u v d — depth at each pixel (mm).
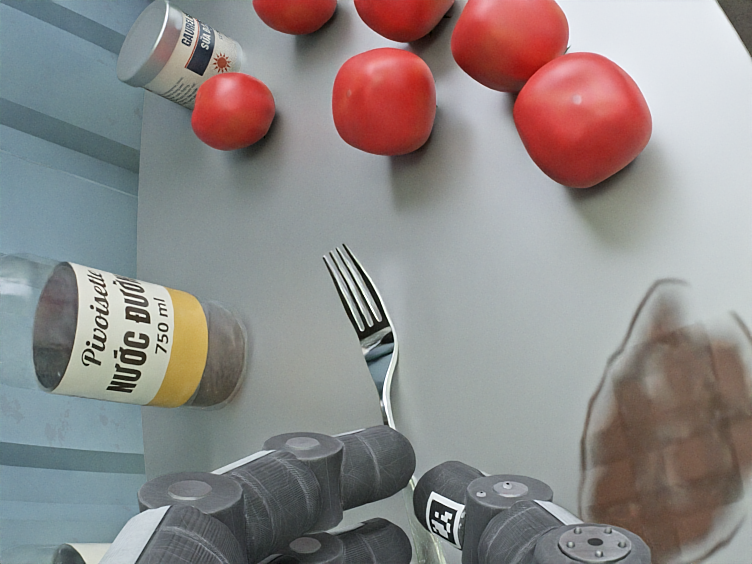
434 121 358
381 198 371
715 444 228
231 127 417
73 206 620
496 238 317
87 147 676
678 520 230
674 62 270
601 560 112
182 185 520
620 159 250
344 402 358
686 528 227
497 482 165
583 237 287
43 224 580
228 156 483
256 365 411
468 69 299
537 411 284
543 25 268
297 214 415
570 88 242
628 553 114
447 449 310
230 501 116
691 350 243
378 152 336
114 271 642
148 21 463
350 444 161
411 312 341
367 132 323
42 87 622
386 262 359
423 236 347
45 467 514
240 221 454
